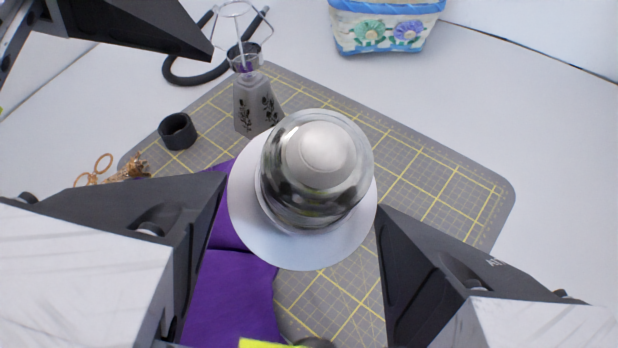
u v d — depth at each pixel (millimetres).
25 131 533
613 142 413
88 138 501
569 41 501
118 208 68
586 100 468
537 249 335
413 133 447
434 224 365
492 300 61
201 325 275
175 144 451
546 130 436
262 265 335
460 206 375
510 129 442
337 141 69
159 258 53
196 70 579
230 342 265
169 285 57
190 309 285
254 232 105
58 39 607
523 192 380
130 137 492
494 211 366
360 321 311
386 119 466
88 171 458
